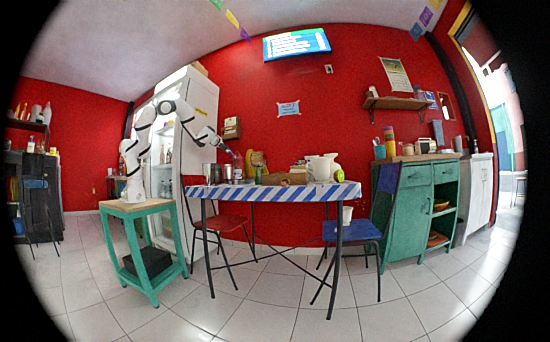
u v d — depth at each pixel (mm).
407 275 532
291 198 521
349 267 900
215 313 539
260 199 557
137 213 551
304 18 1236
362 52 1124
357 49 1142
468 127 541
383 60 1040
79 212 1320
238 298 695
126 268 546
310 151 1297
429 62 774
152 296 457
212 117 1499
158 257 703
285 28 1435
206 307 576
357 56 1147
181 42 1455
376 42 1049
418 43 797
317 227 1236
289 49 1266
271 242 1365
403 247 643
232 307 607
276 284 844
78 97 1212
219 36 1514
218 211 1516
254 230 1428
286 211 1338
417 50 828
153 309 428
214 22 1248
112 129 2229
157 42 1290
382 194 890
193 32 1335
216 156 1617
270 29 1465
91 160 1741
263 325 473
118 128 2382
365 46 1105
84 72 942
